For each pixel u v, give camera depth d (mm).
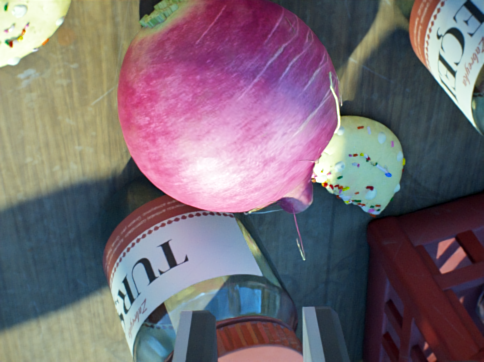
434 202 615
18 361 584
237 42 401
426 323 546
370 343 664
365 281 643
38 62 456
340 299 647
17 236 520
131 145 428
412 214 607
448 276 567
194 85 398
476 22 434
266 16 414
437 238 591
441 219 602
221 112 397
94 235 538
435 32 458
